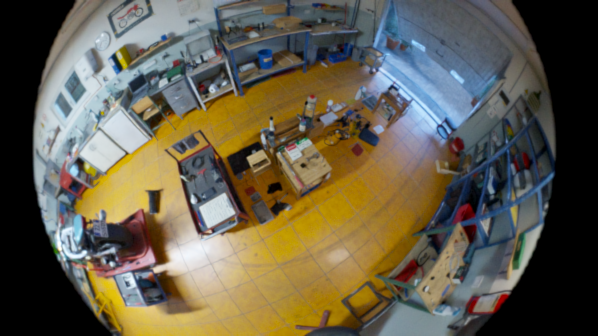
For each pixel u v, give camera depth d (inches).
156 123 87.26
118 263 28.83
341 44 140.95
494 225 20.60
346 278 48.40
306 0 86.02
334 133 84.47
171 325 24.28
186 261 48.04
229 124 86.61
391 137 85.01
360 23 108.35
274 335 32.85
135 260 35.76
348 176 72.41
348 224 60.89
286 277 49.18
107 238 23.14
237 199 59.34
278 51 109.99
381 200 66.02
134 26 38.11
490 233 19.91
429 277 23.81
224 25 75.45
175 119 88.82
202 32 67.06
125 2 22.18
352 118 89.91
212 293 41.93
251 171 71.90
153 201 56.53
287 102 96.11
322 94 101.03
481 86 56.98
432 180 70.33
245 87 103.63
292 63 102.67
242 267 50.33
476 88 65.01
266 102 95.86
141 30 43.43
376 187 69.44
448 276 21.34
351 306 40.84
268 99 97.27
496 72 32.45
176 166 71.80
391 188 68.96
